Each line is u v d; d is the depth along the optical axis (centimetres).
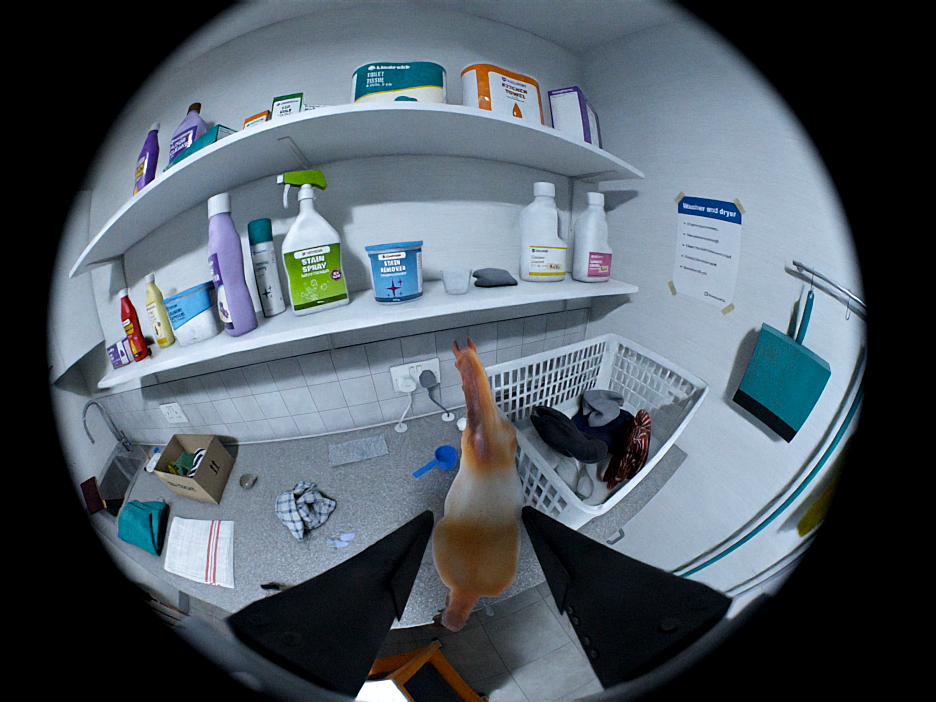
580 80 43.2
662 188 42.9
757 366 23.4
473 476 12.7
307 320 36.4
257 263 35.6
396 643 41.0
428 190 51.3
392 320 37.8
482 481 12.2
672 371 54.7
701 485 38.6
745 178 16.0
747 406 26.2
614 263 70.6
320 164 39.5
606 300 78.2
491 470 12.8
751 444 24.4
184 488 27.3
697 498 38.6
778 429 15.1
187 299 26.4
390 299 40.8
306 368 57.7
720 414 37.0
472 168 51.9
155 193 11.4
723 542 20.2
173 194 16.7
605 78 35.7
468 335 71.1
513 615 56.6
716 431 37.6
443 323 67.7
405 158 45.9
